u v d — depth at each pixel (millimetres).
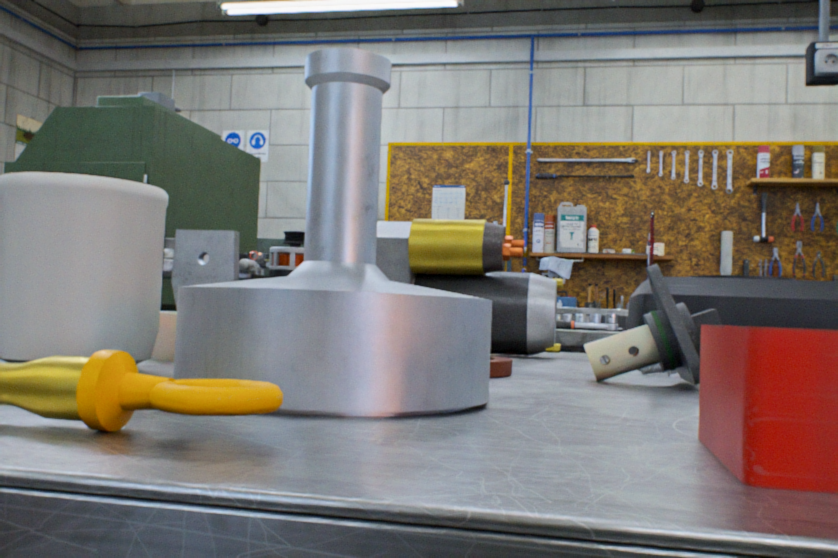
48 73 5537
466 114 5239
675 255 4915
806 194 4787
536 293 671
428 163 5249
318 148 307
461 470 176
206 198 2889
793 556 132
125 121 2543
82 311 349
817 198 4774
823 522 142
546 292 673
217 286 268
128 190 360
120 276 359
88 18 5819
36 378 207
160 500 155
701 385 235
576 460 195
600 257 4788
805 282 599
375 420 252
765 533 134
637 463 194
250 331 259
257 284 270
